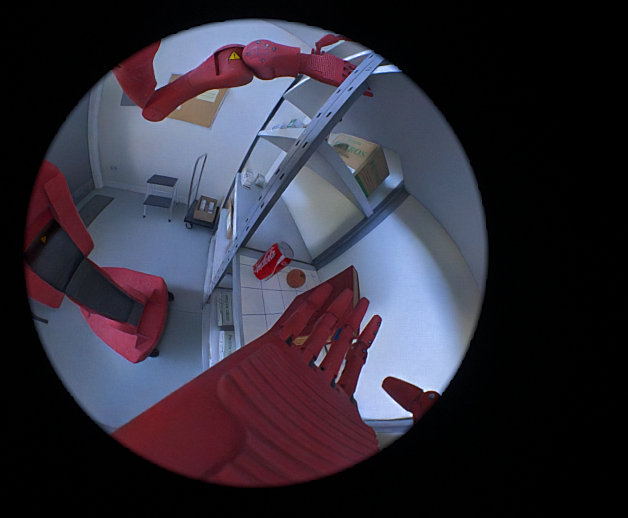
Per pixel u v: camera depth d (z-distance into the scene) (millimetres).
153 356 458
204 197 1450
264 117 836
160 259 995
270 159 1262
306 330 162
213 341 470
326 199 571
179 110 601
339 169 204
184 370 584
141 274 551
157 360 525
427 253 147
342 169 203
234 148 1109
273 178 236
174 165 1112
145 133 658
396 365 130
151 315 519
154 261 949
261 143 1090
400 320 187
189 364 634
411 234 202
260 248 428
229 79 96
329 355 55
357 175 257
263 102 691
